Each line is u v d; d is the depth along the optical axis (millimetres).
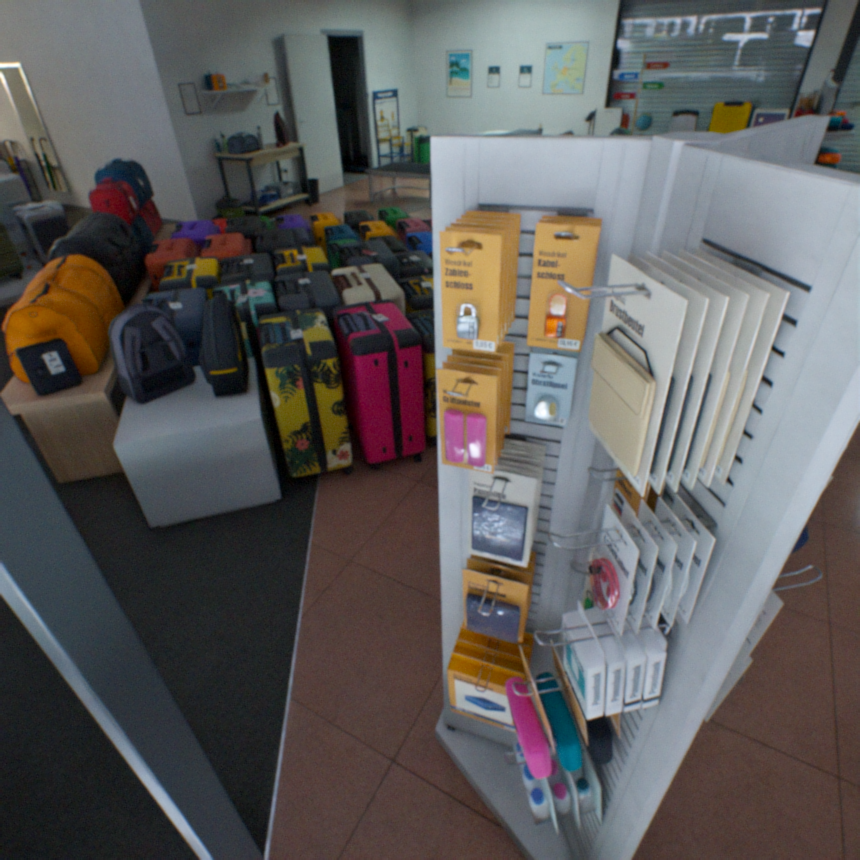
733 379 539
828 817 1528
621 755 999
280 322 2607
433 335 2689
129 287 3391
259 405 2448
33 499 500
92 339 2614
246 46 7015
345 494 2709
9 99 7639
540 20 8930
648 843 1488
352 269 3226
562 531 1061
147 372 2442
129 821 1566
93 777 1666
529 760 940
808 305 476
